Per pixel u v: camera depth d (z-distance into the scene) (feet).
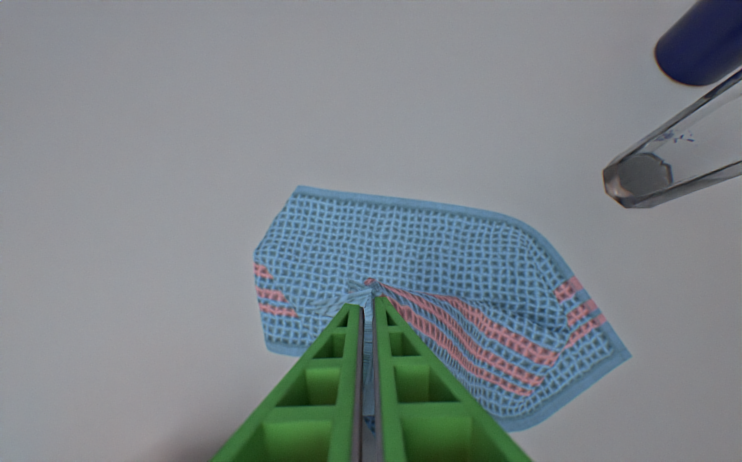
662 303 0.905
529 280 0.840
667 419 0.839
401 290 0.484
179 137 1.127
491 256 0.921
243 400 0.913
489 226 0.972
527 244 0.938
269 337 0.921
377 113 1.102
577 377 0.866
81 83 1.208
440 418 0.171
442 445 0.176
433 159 1.049
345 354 0.234
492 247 0.933
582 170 1.010
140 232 1.053
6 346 0.991
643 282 0.921
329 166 1.066
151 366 0.951
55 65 1.236
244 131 1.117
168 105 1.161
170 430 0.907
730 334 0.876
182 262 1.020
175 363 0.949
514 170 1.024
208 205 1.060
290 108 1.127
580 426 0.847
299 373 0.212
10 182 1.127
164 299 0.996
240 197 1.060
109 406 0.932
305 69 1.161
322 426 0.172
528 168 1.022
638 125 1.033
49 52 1.252
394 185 1.037
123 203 1.081
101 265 1.034
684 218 0.956
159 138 1.131
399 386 0.223
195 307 0.984
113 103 1.178
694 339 0.879
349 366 0.219
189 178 1.088
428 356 0.229
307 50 1.180
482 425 0.164
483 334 0.791
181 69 1.195
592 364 0.872
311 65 1.164
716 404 0.840
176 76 1.189
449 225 0.986
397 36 1.170
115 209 1.078
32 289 1.030
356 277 0.944
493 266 0.904
